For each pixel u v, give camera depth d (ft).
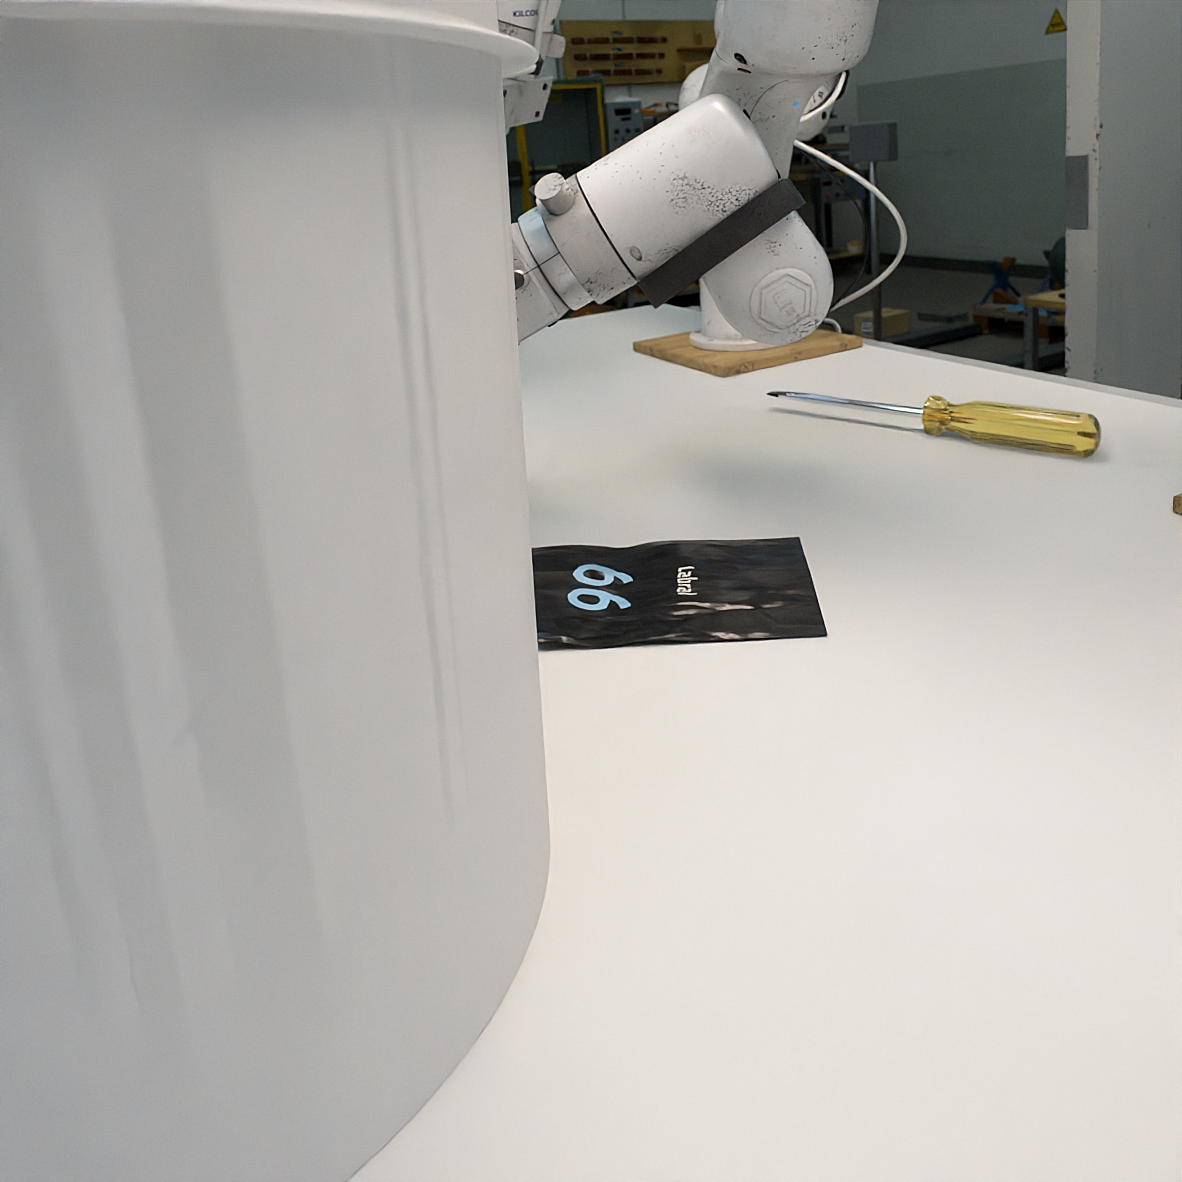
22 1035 0.594
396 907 0.758
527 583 0.977
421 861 0.778
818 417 2.692
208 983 0.650
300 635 0.665
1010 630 1.493
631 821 1.129
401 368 0.721
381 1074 0.761
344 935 0.720
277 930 0.678
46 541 0.555
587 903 1.010
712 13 23.610
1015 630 1.492
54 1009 0.600
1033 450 2.295
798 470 2.277
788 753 1.234
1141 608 1.530
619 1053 0.839
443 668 0.788
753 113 2.024
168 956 0.631
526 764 0.953
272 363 0.628
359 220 0.675
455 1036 0.831
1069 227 4.052
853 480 2.185
